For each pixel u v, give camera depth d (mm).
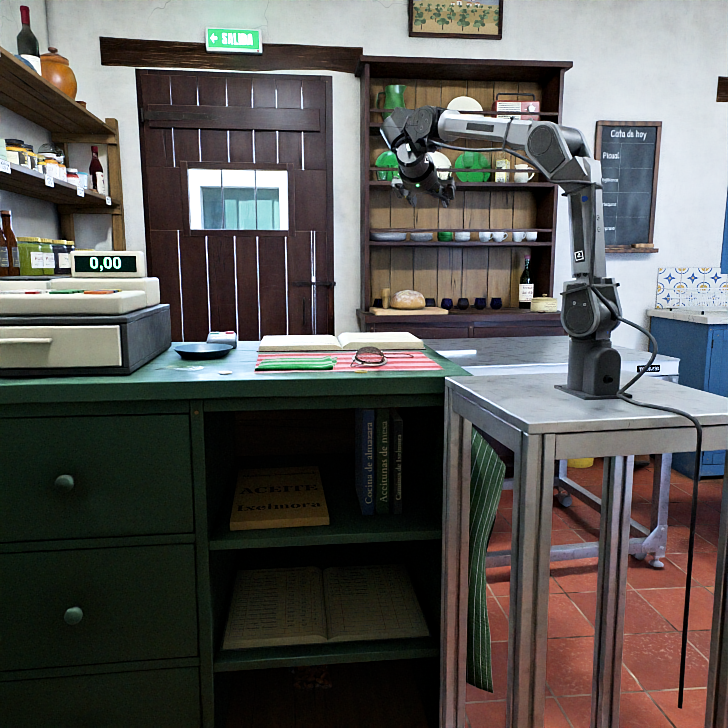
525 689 885
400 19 3312
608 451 856
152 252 3321
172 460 1180
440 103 3397
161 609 1222
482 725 1567
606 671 1278
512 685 908
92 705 1236
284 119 3267
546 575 864
